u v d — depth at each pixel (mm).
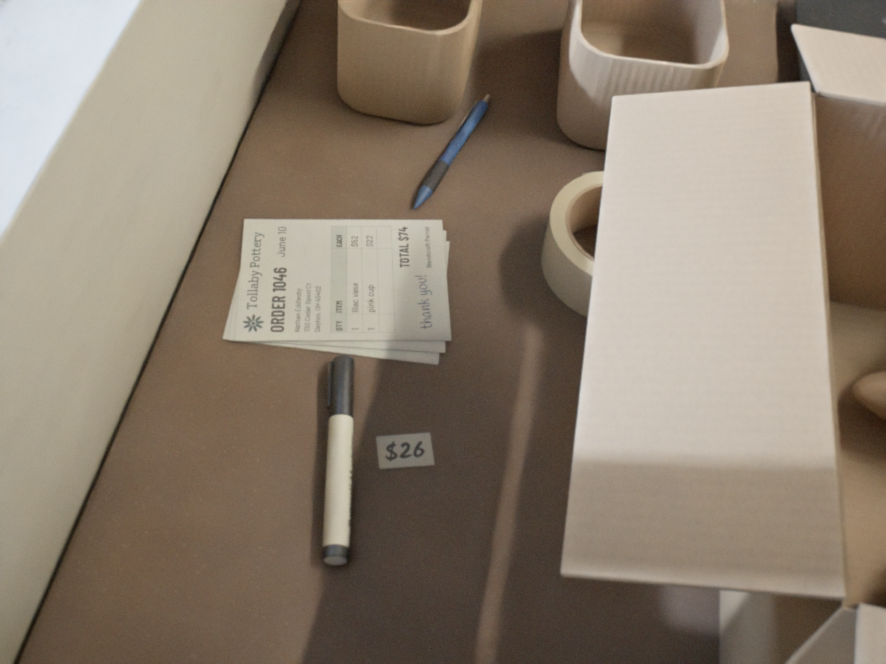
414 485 691
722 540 478
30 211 532
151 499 679
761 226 593
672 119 671
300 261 805
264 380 740
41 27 610
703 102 673
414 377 745
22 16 616
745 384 528
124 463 695
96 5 625
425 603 641
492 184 867
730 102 666
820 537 466
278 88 934
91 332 646
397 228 829
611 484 512
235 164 873
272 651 620
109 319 672
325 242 818
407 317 774
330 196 853
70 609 632
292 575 650
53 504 636
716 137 649
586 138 887
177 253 789
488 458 706
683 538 484
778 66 974
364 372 746
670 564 477
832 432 498
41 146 549
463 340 767
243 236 819
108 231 643
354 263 805
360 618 634
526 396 738
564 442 715
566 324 779
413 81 873
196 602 637
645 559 482
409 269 803
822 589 451
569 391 742
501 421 724
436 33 834
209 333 764
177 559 654
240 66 864
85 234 608
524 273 808
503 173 876
